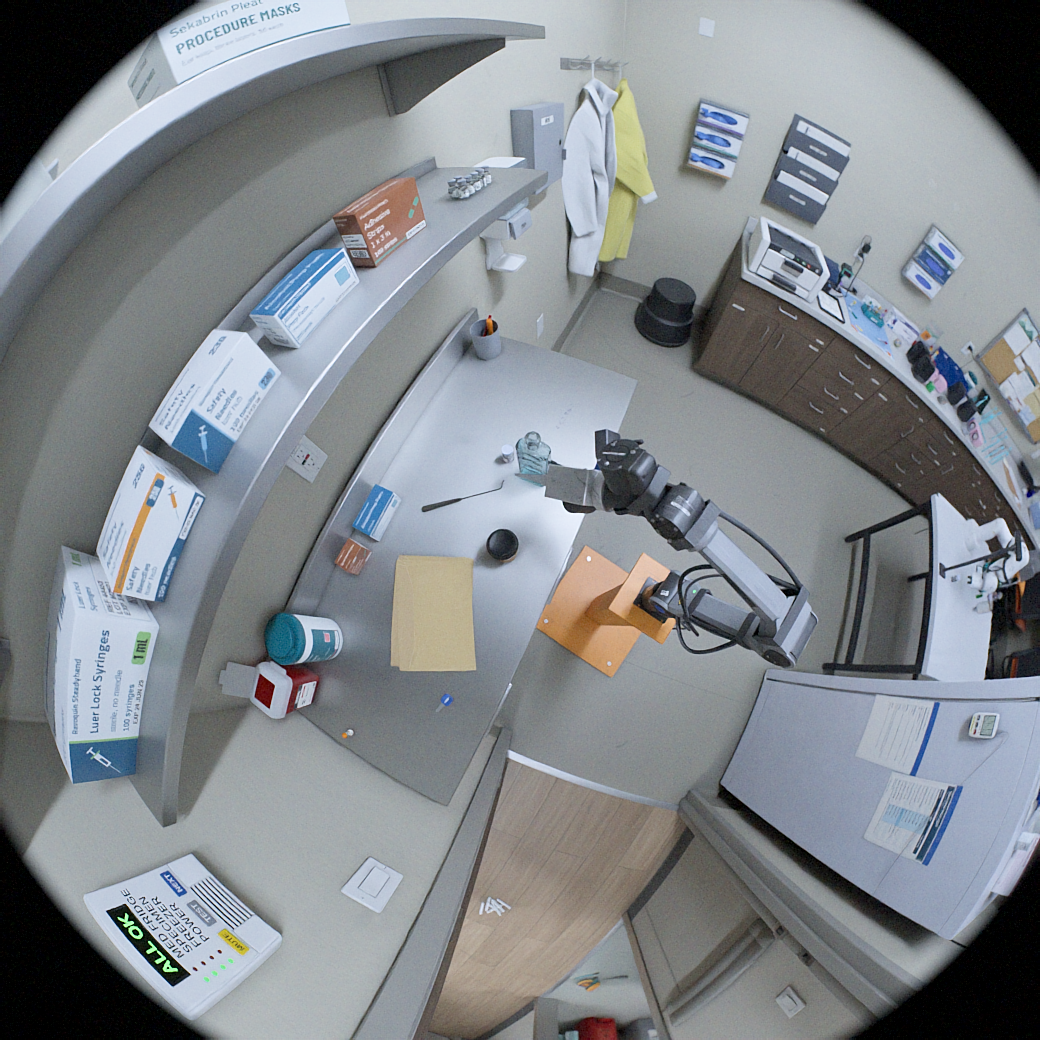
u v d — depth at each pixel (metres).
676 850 1.148
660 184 1.316
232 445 0.272
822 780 0.709
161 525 0.210
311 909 0.200
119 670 0.161
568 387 0.935
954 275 0.562
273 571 0.623
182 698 0.207
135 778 0.153
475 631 0.751
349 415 0.691
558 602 1.606
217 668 0.498
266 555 0.590
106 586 0.177
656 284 1.797
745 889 0.554
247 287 0.325
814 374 1.434
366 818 0.482
